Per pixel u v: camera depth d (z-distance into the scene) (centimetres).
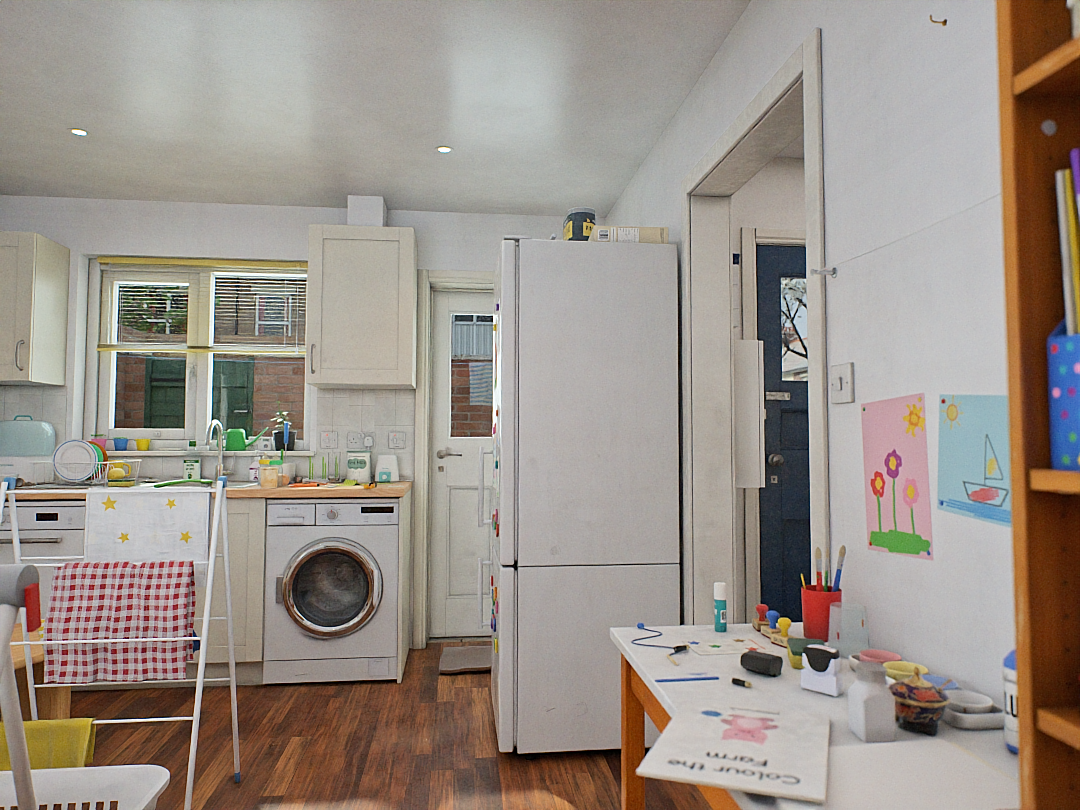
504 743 256.7
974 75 120.6
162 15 222.0
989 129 117.1
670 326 271.5
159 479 388.1
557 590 261.6
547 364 265.4
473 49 241.0
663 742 97.1
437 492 422.5
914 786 85.5
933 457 130.2
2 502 213.6
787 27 189.9
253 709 308.6
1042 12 74.2
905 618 137.9
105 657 210.6
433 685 339.1
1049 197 73.2
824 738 98.3
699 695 118.3
